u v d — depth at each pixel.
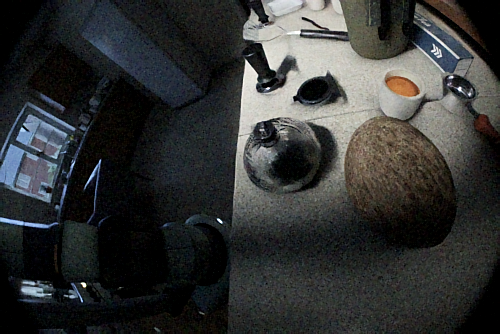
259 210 0.240
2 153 0.870
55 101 1.437
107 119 2.095
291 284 0.182
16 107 0.984
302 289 0.174
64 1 0.783
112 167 1.445
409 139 0.096
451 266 0.096
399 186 0.096
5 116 0.836
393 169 0.099
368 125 0.128
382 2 0.125
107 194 1.238
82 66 1.767
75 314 0.146
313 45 0.316
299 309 0.165
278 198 0.234
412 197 0.090
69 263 0.132
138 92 2.640
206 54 2.092
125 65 1.481
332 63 0.274
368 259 0.154
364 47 0.217
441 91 0.144
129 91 2.463
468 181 0.112
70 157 1.801
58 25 1.031
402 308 0.110
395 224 0.102
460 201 0.114
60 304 0.137
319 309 0.155
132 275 0.177
